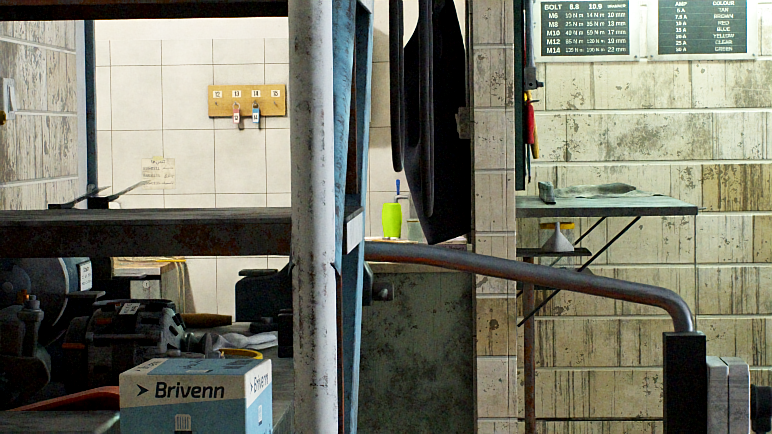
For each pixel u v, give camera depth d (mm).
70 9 2088
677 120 5218
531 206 4453
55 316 2440
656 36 5208
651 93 5218
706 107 5213
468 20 4751
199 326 3214
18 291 2350
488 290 4331
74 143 4322
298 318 1143
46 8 2089
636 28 5210
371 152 7332
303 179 1137
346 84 1262
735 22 5197
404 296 5536
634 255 5239
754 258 5225
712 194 5222
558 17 5218
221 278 7380
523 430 5274
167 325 2153
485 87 4311
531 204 4575
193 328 3217
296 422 1149
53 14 2089
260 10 2078
